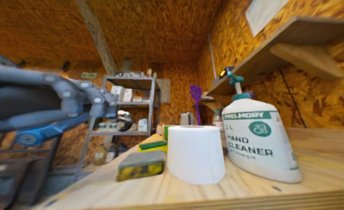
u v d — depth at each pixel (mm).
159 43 1319
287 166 136
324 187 125
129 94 1056
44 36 1193
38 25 1058
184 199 108
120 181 140
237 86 247
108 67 1189
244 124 176
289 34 229
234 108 200
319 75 246
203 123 1336
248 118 173
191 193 117
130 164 150
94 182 140
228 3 740
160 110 1447
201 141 150
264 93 440
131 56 1574
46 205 102
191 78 1682
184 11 938
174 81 1637
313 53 249
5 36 1187
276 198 113
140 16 979
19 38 1217
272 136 151
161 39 1255
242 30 585
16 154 1137
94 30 967
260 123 161
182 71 1719
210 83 1115
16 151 949
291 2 338
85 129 1283
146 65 1707
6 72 88
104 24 1055
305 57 241
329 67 235
